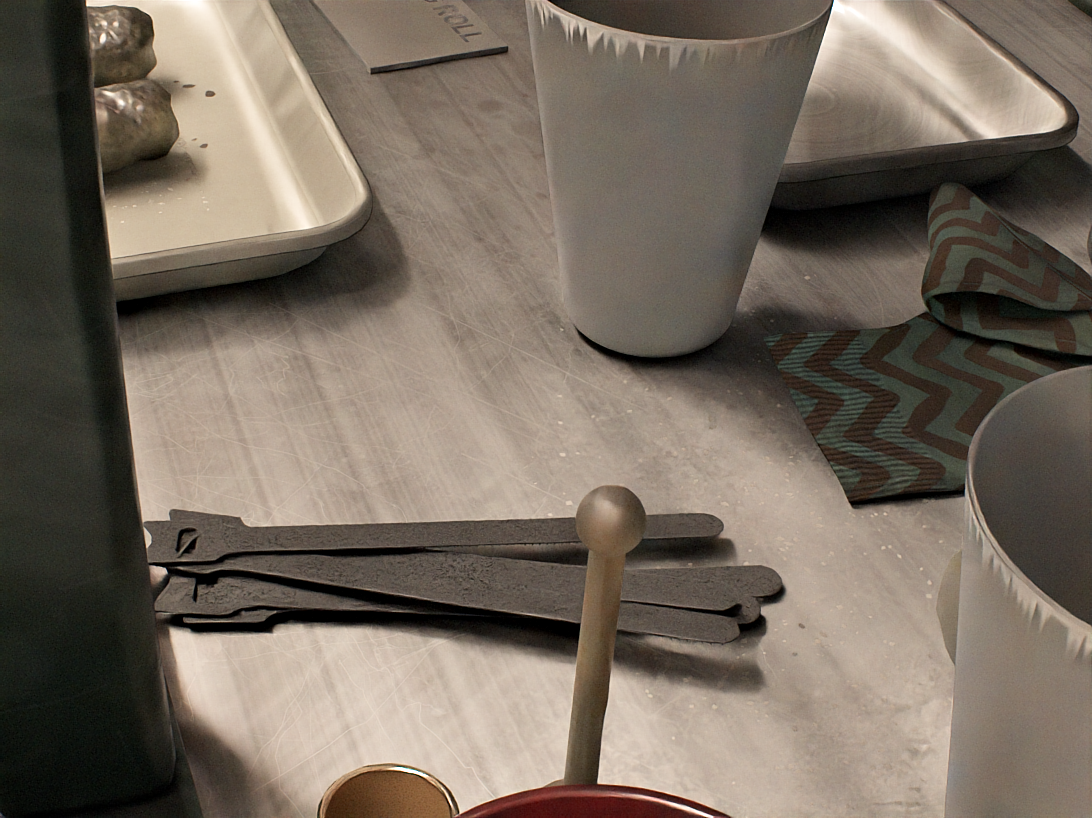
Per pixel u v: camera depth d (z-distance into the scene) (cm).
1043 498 33.6
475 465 47.8
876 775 39.1
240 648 41.6
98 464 30.0
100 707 33.4
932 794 38.7
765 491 47.4
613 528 29.3
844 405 50.2
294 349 51.8
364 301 54.1
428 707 40.4
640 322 50.6
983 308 54.0
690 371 51.8
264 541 43.7
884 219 59.7
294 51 62.7
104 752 34.2
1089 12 77.2
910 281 56.5
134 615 32.5
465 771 38.8
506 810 30.4
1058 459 33.3
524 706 40.5
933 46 68.3
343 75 66.9
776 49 44.5
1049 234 59.6
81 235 27.4
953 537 46.1
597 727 32.6
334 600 42.4
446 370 51.3
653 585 42.8
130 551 31.6
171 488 46.3
